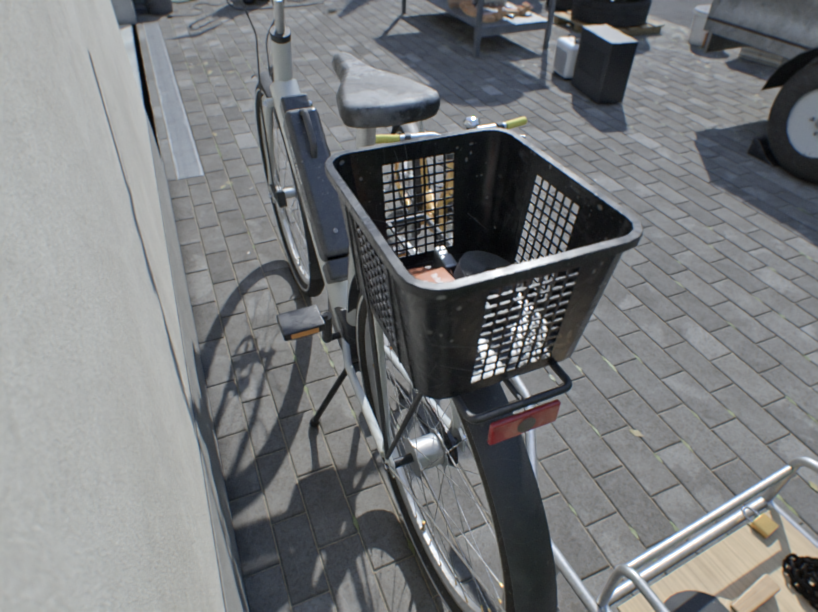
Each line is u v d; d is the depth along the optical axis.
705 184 2.623
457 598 1.053
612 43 3.135
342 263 1.285
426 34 4.515
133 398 0.629
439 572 1.133
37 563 0.292
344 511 1.340
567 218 0.636
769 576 0.959
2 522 0.267
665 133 3.067
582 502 1.365
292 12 5.011
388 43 4.309
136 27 4.570
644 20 4.525
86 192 0.680
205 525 0.908
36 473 0.320
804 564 0.969
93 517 0.394
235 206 2.418
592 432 1.525
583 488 1.394
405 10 5.030
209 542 0.901
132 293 0.814
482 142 0.730
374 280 0.629
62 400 0.396
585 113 3.274
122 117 1.363
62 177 0.578
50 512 0.325
